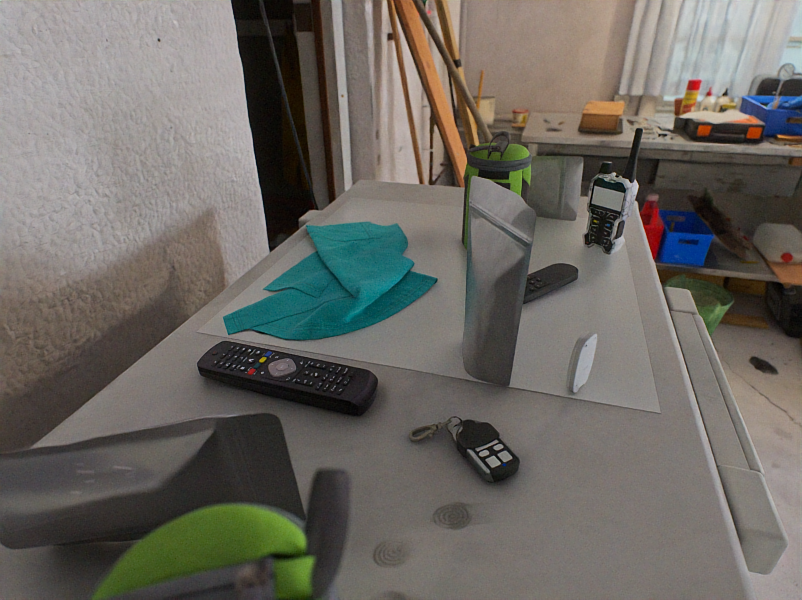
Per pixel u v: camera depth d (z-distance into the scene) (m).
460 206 1.026
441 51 1.862
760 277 2.487
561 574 0.361
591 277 0.751
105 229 0.852
